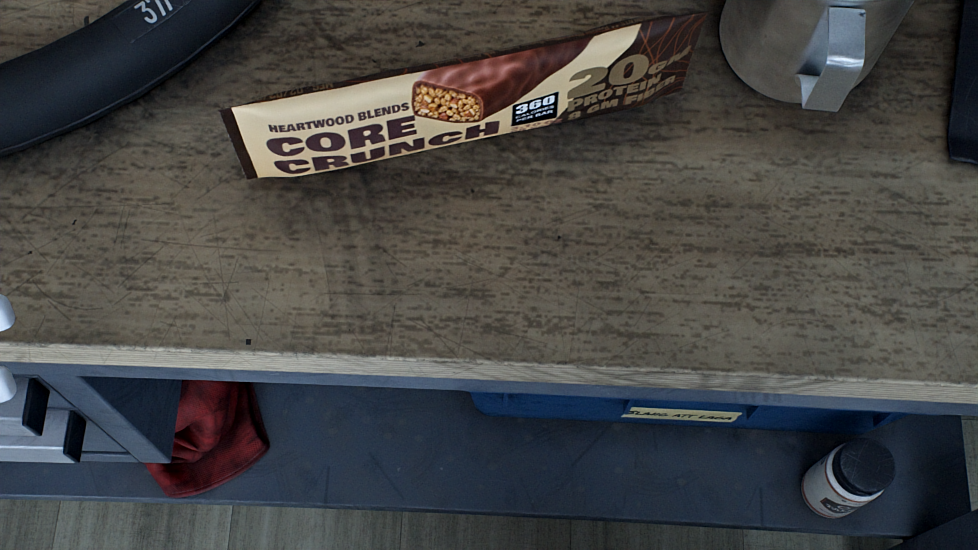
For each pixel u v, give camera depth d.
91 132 0.530
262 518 1.374
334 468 1.170
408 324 0.501
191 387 1.126
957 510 1.158
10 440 0.769
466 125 0.501
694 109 0.533
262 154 0.497
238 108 0.466
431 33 0.546
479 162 0.525
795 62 0.504
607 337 0.499
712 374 0.496
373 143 0.495
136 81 0.514
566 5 0.551
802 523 1.153
